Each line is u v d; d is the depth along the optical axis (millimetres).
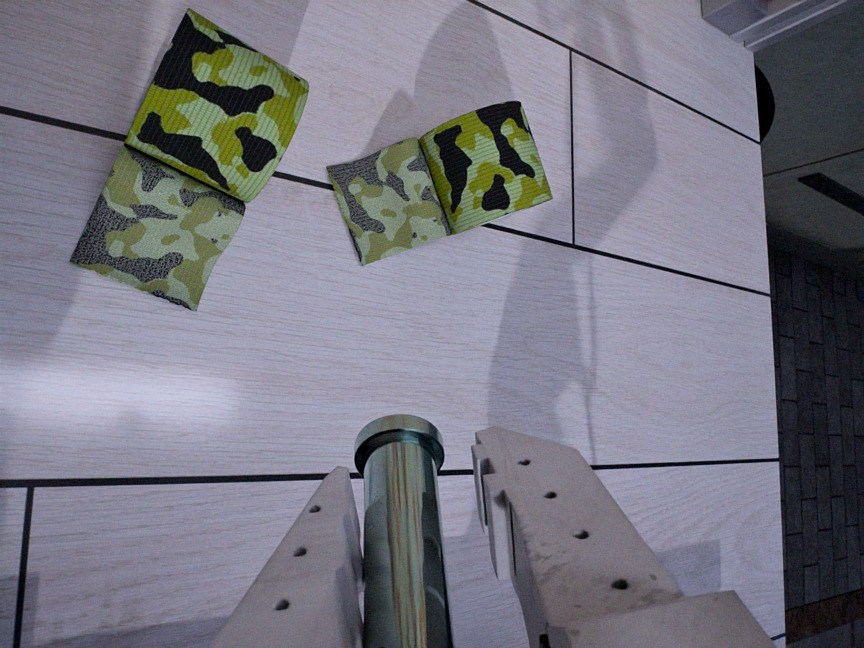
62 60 239
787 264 1987
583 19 420
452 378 326
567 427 369
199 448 252
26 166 228
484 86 362
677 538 415
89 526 227
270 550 263
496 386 342
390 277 312
